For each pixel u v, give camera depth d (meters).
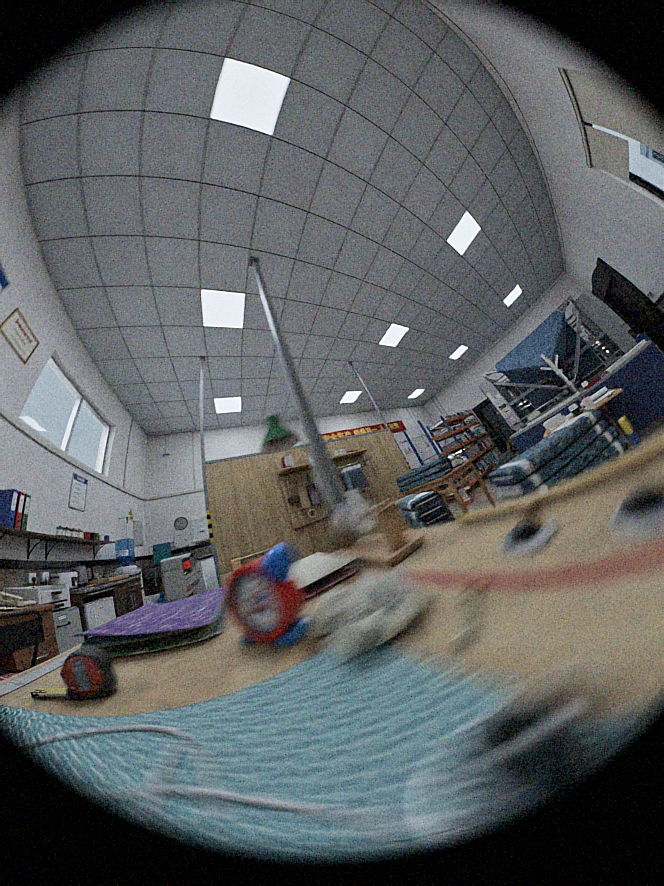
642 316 1.907
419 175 1.605
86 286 1.373
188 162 0.990
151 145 0.726
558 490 0.197
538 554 0.139
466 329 4.964
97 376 2.184
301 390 1.036
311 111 0.898
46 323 1.136
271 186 1.444
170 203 1.220
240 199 1.456
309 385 4.756
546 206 1.966
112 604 1.079
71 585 0.833
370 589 0.180
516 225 2.356
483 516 0.299
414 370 6.013
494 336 5.903
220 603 0.302
